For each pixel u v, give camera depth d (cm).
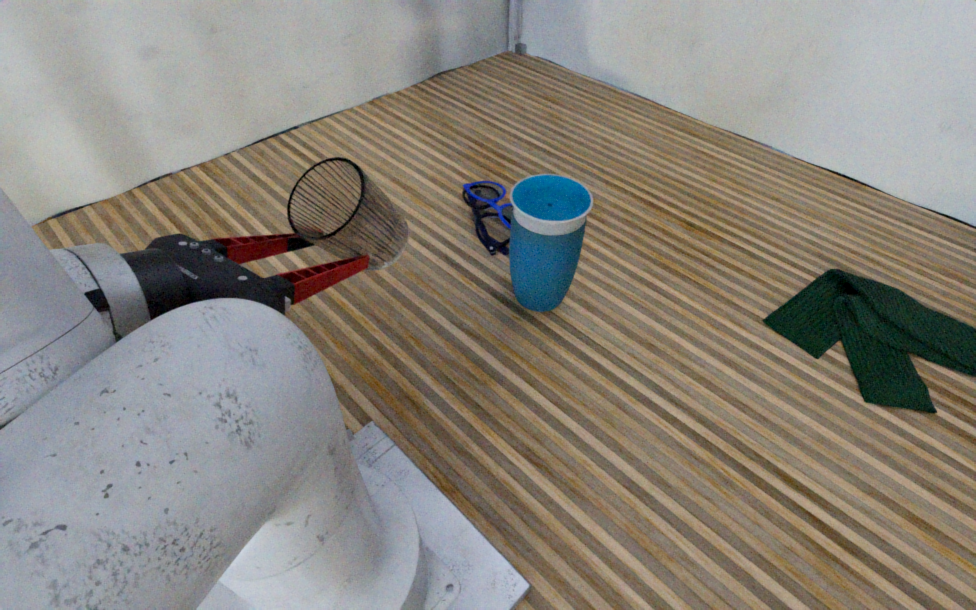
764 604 37.8
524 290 54.5
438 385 50.3
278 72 78.3
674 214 71.0
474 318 56.6
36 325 21.9
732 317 57.8
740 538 41.0
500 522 41.4
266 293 35.0
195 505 14.4
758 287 61.3
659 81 92.6
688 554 40.1
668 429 47.7
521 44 108.3
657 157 81.4
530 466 44.8
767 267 63.9
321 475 19.7
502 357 53.0
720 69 83.6
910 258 65.9
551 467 44.8
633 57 93.9
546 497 42.9
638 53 92.9
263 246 44.3
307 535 20.9
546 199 50.2
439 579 36.7
